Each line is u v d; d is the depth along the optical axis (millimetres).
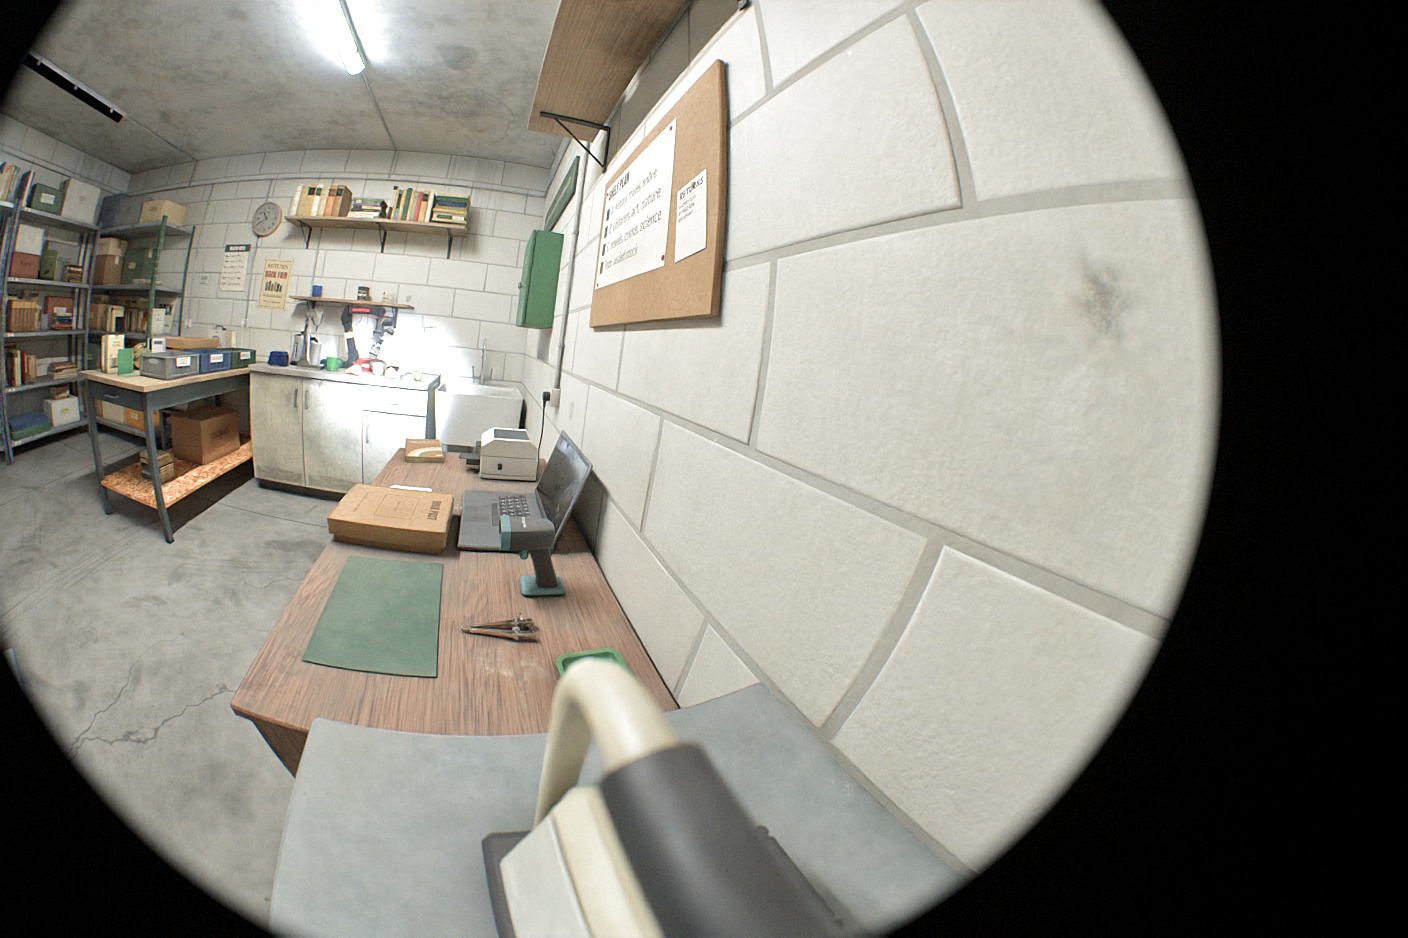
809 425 298
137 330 1728
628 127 883
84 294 1294
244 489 1824
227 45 808
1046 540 79
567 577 685
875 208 228
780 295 350
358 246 2446
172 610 671
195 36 615
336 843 57
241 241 2144
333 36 1000
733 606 350
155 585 714
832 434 271
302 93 1467
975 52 91
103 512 816
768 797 122
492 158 2615
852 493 241
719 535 404
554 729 77
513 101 1830
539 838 52
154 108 932
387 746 152
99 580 477
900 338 211
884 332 226
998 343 132
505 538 575
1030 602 75
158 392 1033
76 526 568
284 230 2254
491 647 458
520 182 2708
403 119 1979
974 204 140
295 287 2341
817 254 298
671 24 613
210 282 2091
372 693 311
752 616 317
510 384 2858
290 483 1946
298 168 2210
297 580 1237
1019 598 83
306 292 2371
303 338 1992
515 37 1268
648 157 688
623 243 803
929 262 183
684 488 498
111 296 1662
